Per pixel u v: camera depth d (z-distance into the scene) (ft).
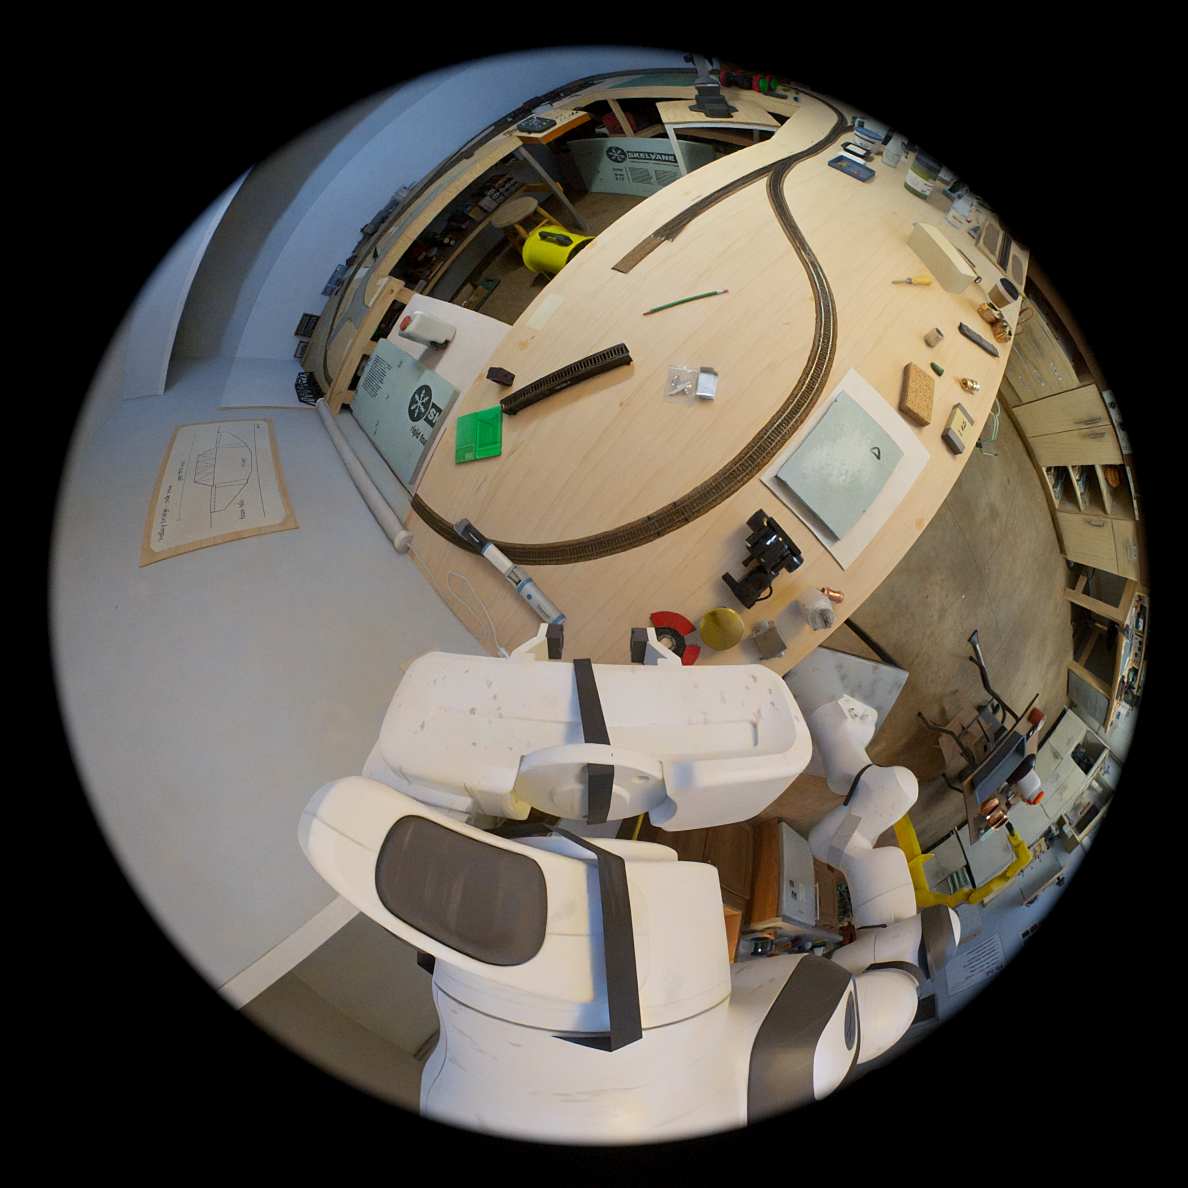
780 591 1.516
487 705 0.404
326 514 2.063
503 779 0.307
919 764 3.744
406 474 2.934
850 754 1.468
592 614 1.973
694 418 1.457
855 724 1.727
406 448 2.856
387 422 2.910
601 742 0.319
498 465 1.964
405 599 2.192
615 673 0.476
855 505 1.183
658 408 1.510
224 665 0.785
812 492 1.265
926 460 0.946
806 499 1.286
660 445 1.565
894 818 0.836
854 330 0.896
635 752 0.317
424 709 0.382
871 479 1.107
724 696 0.432
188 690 0.490
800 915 2.920
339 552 1.961
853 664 1.899
